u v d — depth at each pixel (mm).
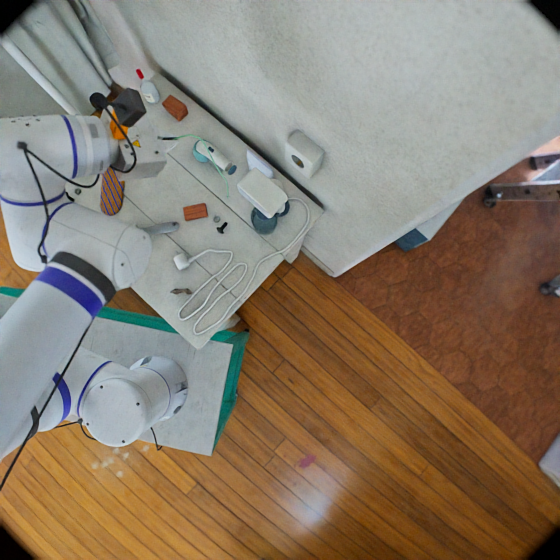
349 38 410
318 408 1644
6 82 711
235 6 509
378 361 1673
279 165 984
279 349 1673
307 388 1654
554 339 1695
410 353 1679
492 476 1612
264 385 1653
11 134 382
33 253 494
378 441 1630
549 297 1720
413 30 334
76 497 1573
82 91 931
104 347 989
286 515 1584
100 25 802
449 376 1669
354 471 1615
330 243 1252
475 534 1575
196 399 976
